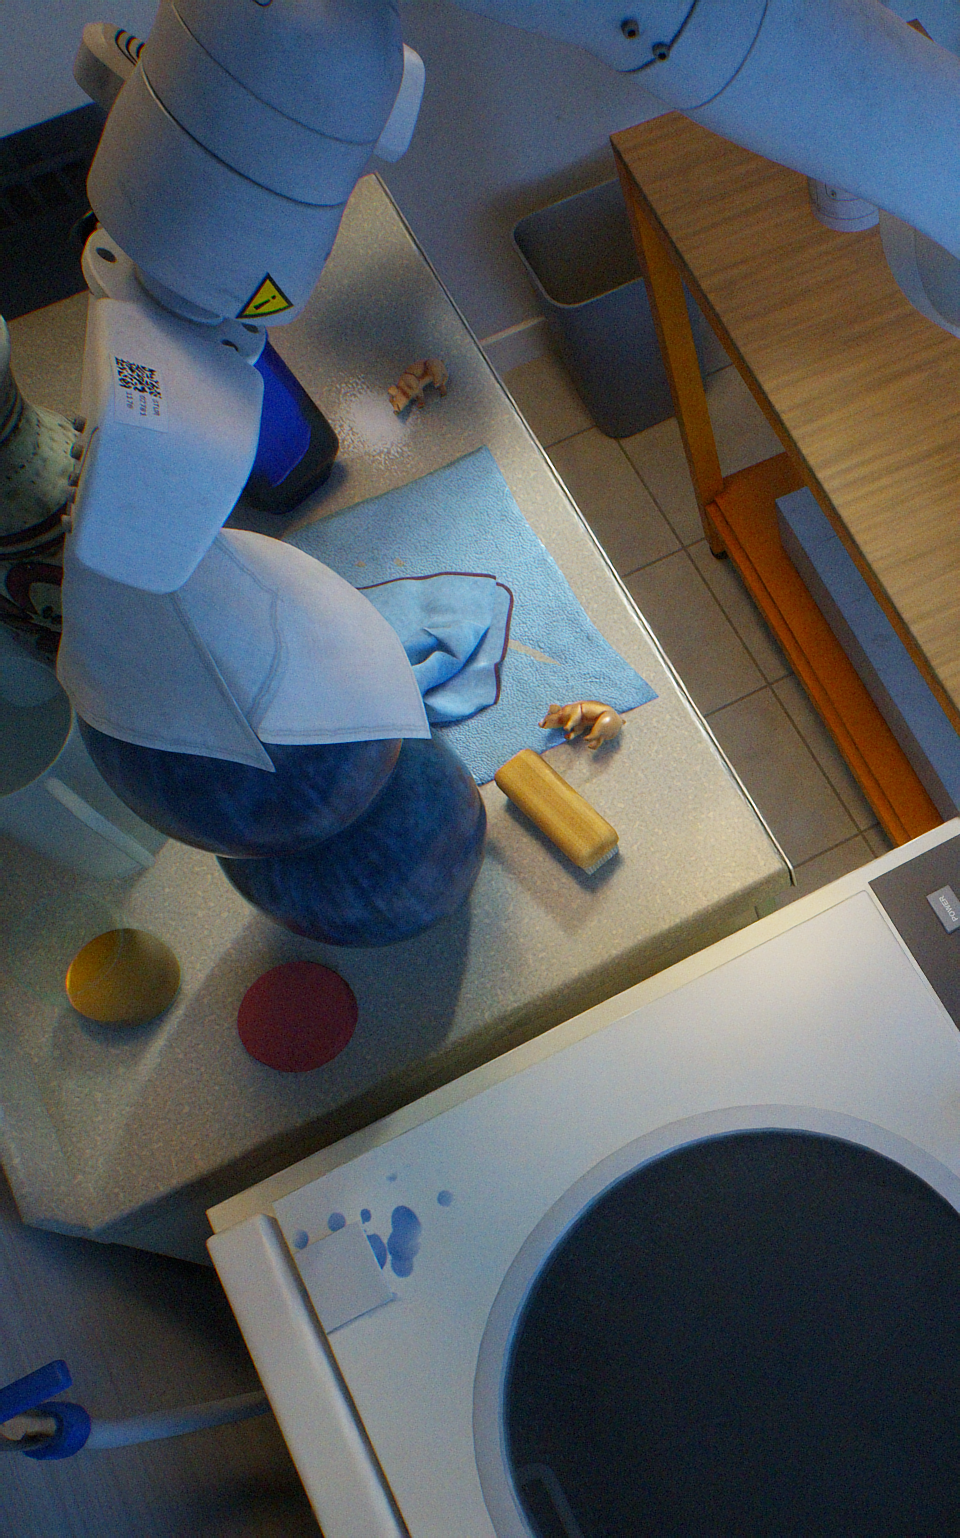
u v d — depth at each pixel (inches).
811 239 56.62
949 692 49.62
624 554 85.37
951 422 53.54
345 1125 39.21
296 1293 33.72
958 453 53.06
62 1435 28.68
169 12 16.25
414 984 38.45
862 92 19.54
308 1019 37.51
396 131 36.40
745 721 81.47
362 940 35.48
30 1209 34.05
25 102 42.06
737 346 54.88
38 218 63.81
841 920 36.86
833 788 79.99
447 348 45.82
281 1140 37.41
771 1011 36.03
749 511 79.28
